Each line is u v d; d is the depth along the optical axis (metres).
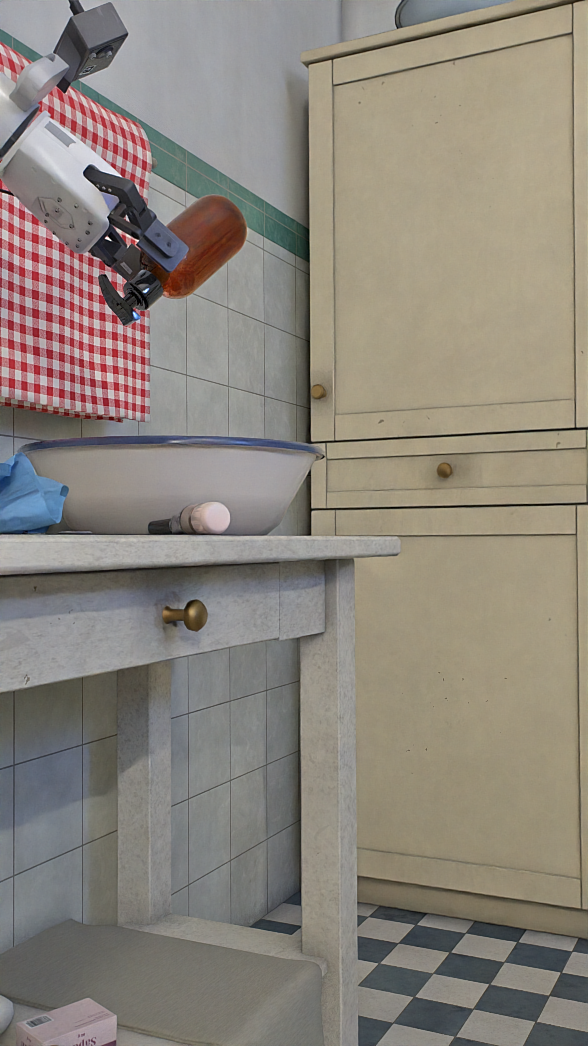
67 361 1.354
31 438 1.436
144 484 1.165
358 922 2.017
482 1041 1.541
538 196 1.938
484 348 1.980
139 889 1.485
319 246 2.127
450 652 2.002
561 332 1.916
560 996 1.690
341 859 1.352
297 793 2.198
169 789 1.526
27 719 1.422
